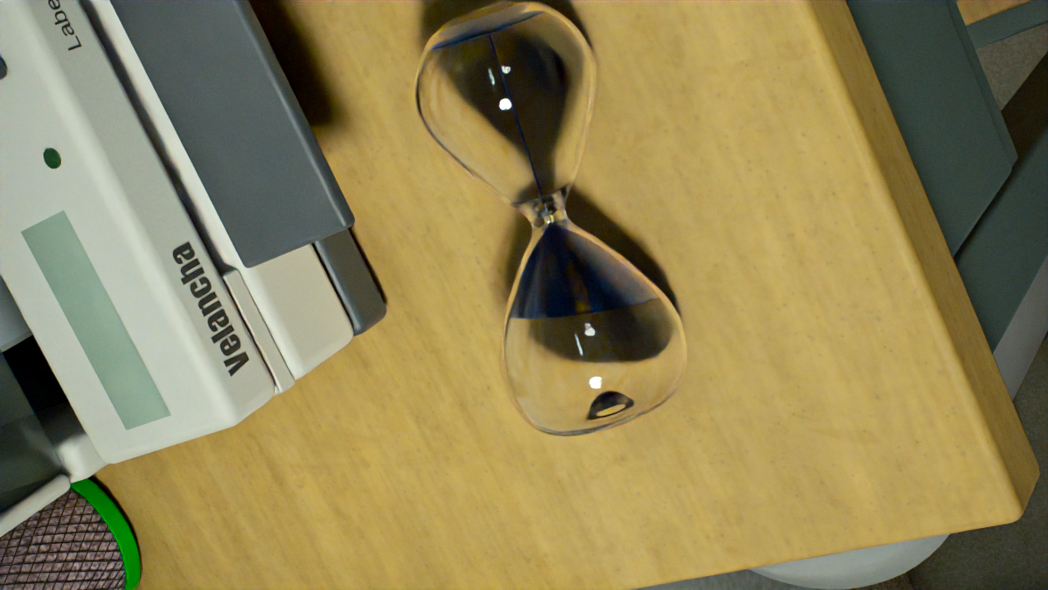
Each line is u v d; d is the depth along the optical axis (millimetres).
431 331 491
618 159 431
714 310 434
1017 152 572
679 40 407
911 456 421
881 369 415
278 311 449
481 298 475
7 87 415
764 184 411
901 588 1439
